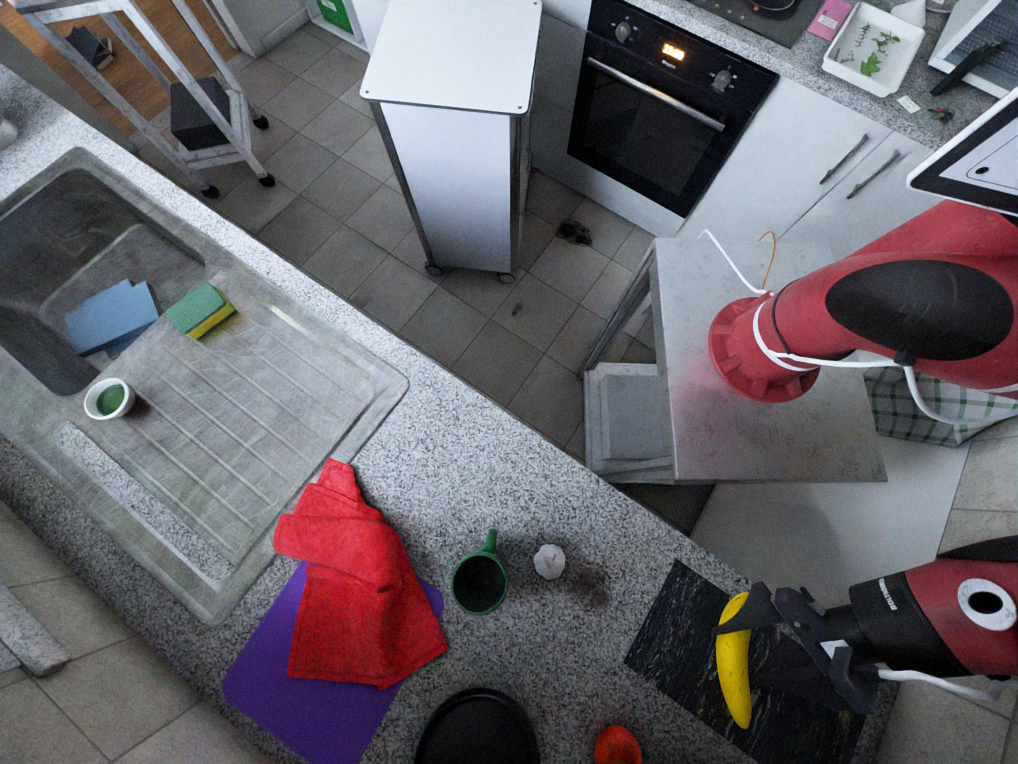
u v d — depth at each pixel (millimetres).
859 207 1205
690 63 1121
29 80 1535
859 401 685
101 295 881
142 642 576
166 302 925
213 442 672
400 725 558
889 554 735
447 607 606
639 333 1745
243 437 676
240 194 1901
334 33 2247
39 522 621
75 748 415
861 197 1179
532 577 622
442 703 566
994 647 284
